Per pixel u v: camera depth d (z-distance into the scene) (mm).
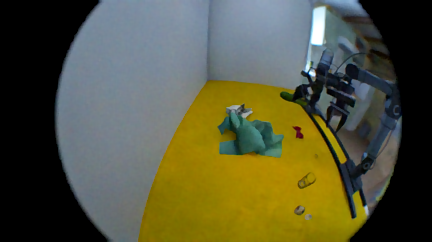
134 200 149
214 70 973
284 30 661
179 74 444
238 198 262
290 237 126
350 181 191
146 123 262
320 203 194
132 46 145
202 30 601
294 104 748
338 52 1062
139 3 83
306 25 565
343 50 935
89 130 70
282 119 585
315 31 939
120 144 155
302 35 648
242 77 1003
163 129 363
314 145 426
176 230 151
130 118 194
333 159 339
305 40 672
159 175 290
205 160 367
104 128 110
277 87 1003
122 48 118
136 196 164
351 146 1138
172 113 429
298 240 107
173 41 321
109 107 123
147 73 236
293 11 506
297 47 740
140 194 183
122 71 143
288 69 898
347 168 247
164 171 307
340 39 690
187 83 555
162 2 152
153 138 299
